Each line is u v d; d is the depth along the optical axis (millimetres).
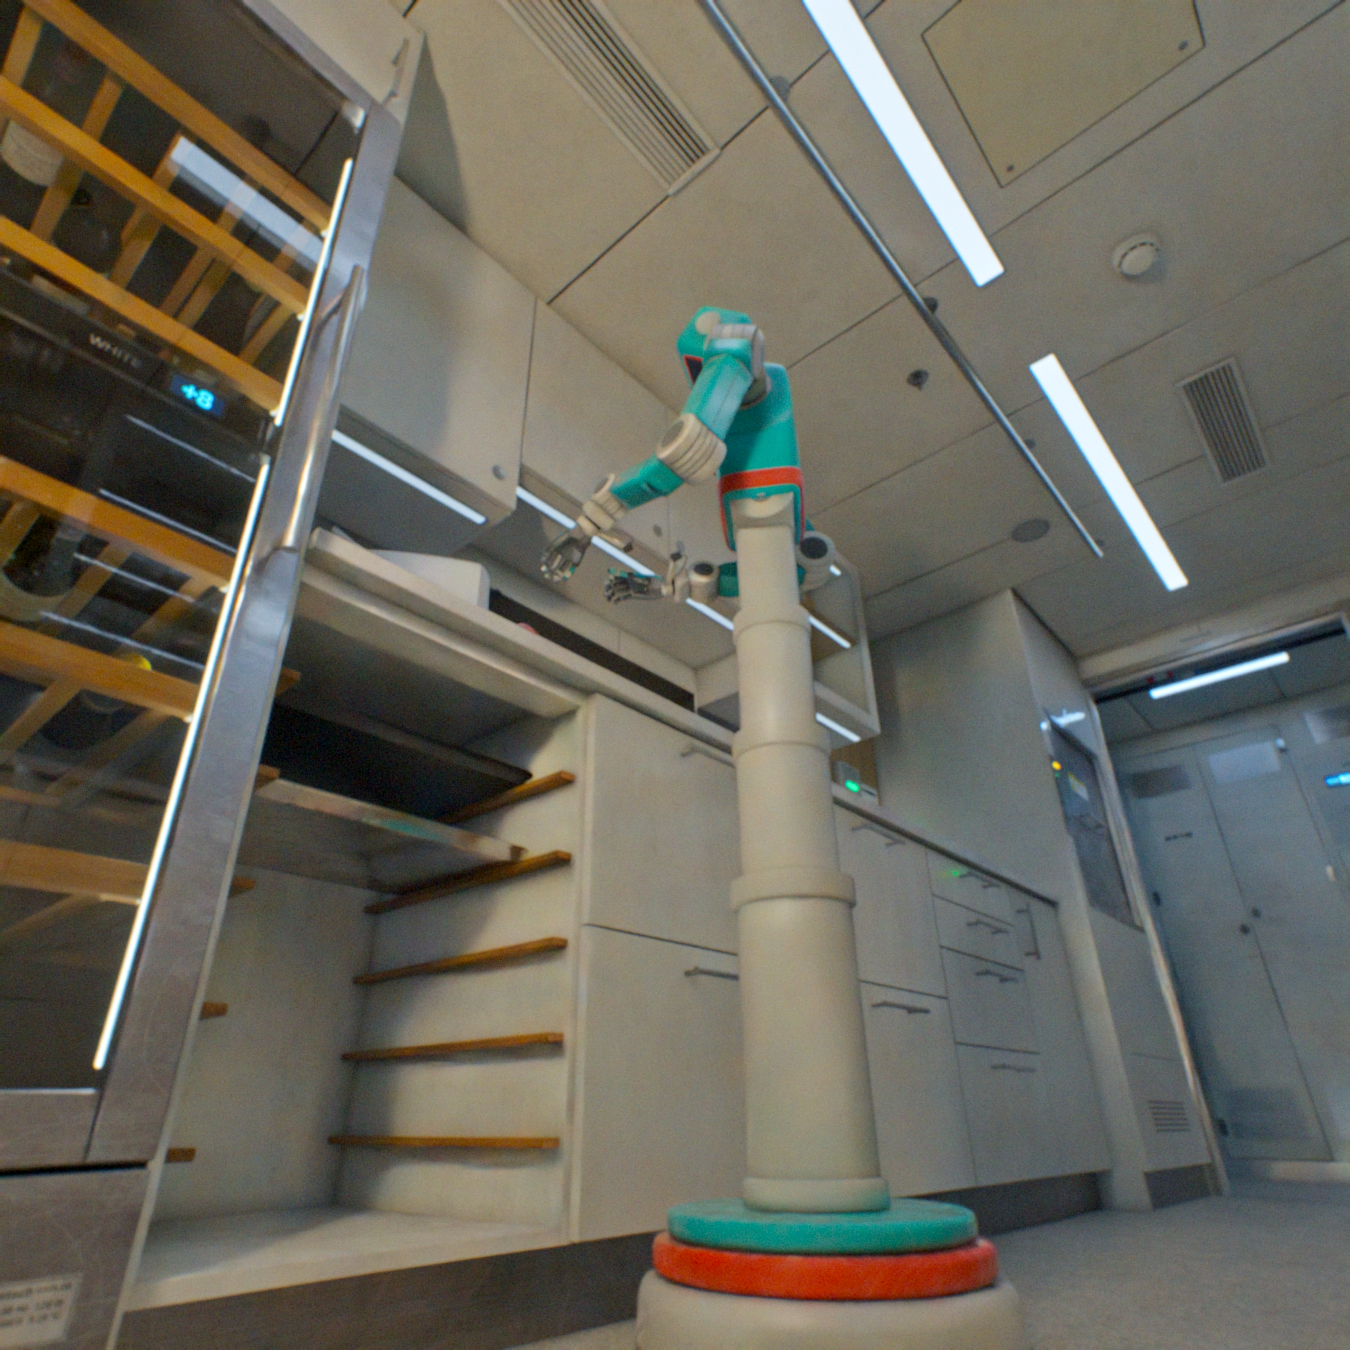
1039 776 3024
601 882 1266
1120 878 3344
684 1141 1227
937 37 1649
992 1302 775
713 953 1411
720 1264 787
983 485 2811
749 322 1498
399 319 1712
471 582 1427
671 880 1389
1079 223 1992
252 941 1421
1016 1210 2055
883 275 2108
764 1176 904
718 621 2464
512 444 1860
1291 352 2337
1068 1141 2292
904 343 2294
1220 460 2707
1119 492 2834
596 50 1655
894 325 2241
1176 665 3600
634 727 1442
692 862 1445
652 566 2218
